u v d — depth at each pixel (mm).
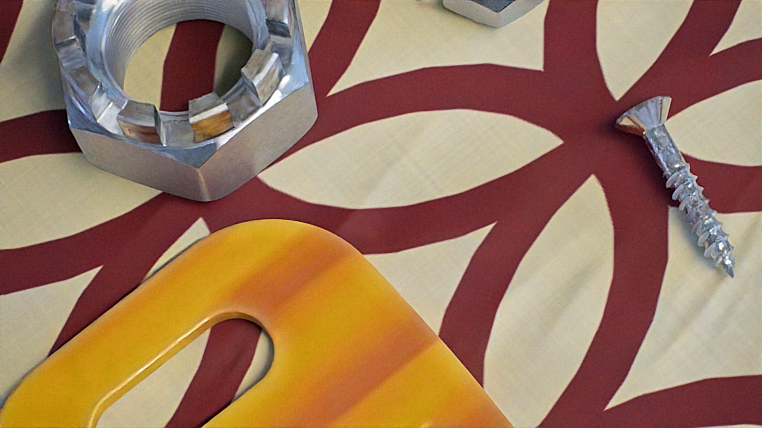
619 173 430
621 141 432
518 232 427
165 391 420
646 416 412
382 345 415
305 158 435
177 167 416
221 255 423
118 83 434
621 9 442
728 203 426
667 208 426
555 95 436
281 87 415
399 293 424
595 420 413
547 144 433
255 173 433
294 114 424
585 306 421
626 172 430
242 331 423
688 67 436
